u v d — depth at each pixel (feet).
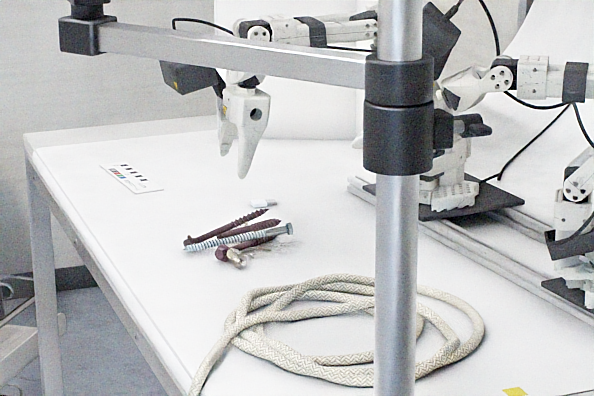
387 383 3.478
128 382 9.516
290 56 3.402
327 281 4.809
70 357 9.916
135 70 10.825
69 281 11.144
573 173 4.393
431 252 5.235
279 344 4.265
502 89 4.345
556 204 4.435
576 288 4.636
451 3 8.983
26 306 7.967
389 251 3.367
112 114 10.866
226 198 5.891
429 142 3.281
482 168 6.285
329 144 6.689
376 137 3.261
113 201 5.864
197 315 4.666
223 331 4.535
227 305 4.749
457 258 5.171
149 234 5.457
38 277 7.116
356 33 5.136
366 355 4.278
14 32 10.406
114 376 9.609
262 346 4.277
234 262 5.084
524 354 4.340
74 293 11.100
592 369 4.228
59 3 10.460
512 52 7.343
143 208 5.770
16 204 10.808
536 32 7.255
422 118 3.242
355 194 5.912
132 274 5.038
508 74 4.327
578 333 4.492
